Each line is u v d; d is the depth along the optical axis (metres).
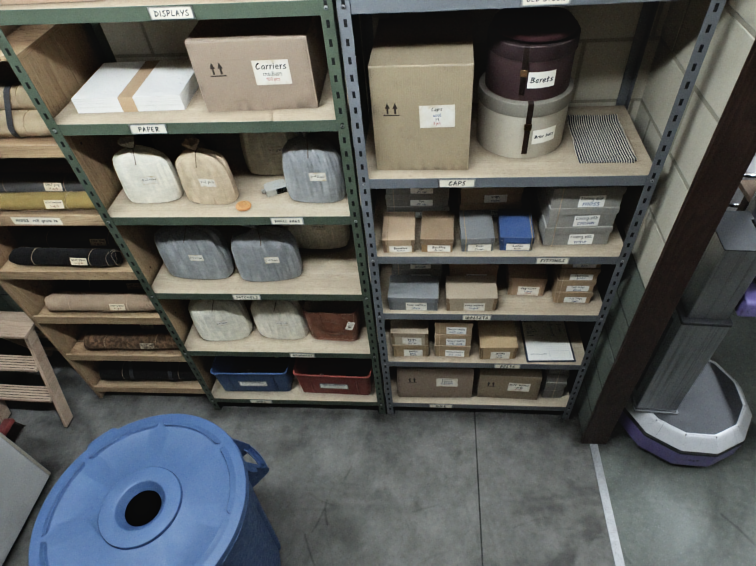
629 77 1.921
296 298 2.238
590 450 2.691
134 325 2.844
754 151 1.453
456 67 1.519
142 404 3.038
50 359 3.305
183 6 1.401
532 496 2.549
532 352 2.517
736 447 2.503
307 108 1.672
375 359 2.525
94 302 2.516
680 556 2.337
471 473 2.644
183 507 1.751
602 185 1.727
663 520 2.443
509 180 1.735
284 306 2.419
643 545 2.375
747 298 1.977
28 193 2.096
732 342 3.094
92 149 1.937
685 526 2.420
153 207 1.994
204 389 2.827
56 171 2.315
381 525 2.498
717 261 1.868
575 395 2.643
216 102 1.666
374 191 2.322
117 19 1.438
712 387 2.617
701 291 1.979
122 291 2.551
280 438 2.838
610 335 2.310
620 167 1.727
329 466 2.713
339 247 2.395
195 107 1.719
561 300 2.246
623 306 2.150
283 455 2.770
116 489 1.792
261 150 2.012
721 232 1.880
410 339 2.444
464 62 1.516
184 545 1.668
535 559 2.360
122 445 1.920
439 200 2.097
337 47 1.451
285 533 2.499
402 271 2.343
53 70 1.743
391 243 1.996
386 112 1.639
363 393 2.836
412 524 2.492
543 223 1.980
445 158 1.743
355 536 2.471
